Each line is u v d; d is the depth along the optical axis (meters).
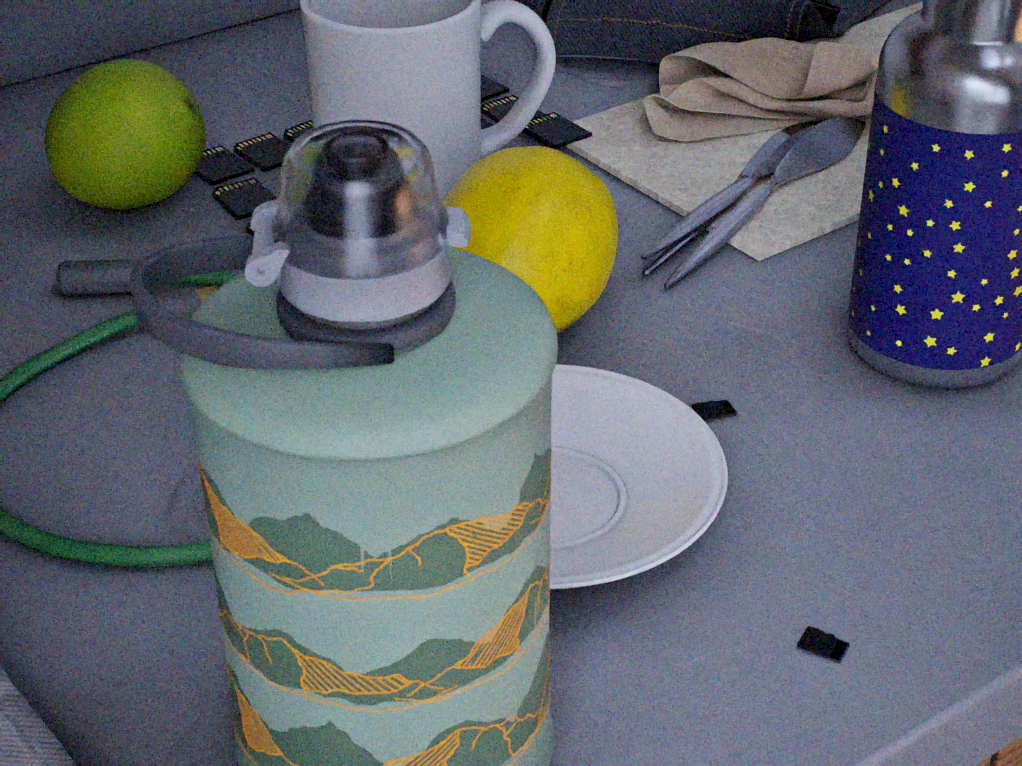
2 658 0.572
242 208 0.815
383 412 0.412
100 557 0.605
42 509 0.636
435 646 0.449
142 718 0.549
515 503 0.442
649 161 0.847
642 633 0.579
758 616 0.585
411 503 0.421
